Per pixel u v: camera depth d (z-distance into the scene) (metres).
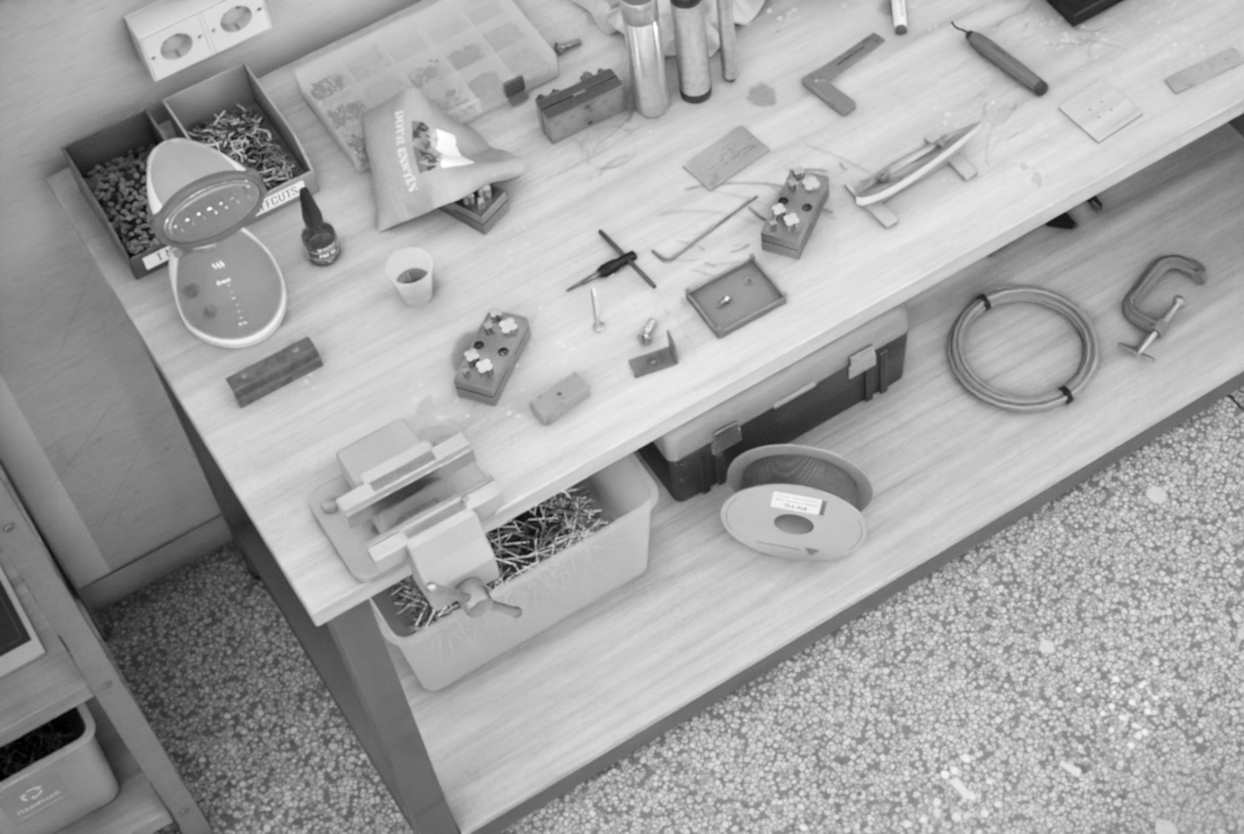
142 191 2.685
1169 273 3.506
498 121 2.771
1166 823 3.185
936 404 3.379
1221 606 3.377
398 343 2.586
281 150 2.715
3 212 2.767
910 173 2.664
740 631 3.171
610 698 3.117
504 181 2.717
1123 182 3.610
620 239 2.663
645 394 2.538
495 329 2.552
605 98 2.739
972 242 2.648
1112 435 3.341
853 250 2.646
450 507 2.314
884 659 3.340
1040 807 3.203
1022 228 2.676
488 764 3.066
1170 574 3.410
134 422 3.172
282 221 2.690
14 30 2.587
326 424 2.525
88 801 3.073
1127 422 3.353
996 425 3.355
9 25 2.578
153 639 3.388
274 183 2.700
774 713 3.295
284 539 2.442
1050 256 3.530
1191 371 3.402
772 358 2.562
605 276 2.622
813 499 3.091
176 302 2.626
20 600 2.862
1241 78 2.782
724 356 2.565
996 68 2.801
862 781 3.232
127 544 3.352
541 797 3.070
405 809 2.970
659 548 3.250
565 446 2.501
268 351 2.583
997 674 3.322
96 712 3.190
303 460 2.499
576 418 2.522
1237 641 3.344
